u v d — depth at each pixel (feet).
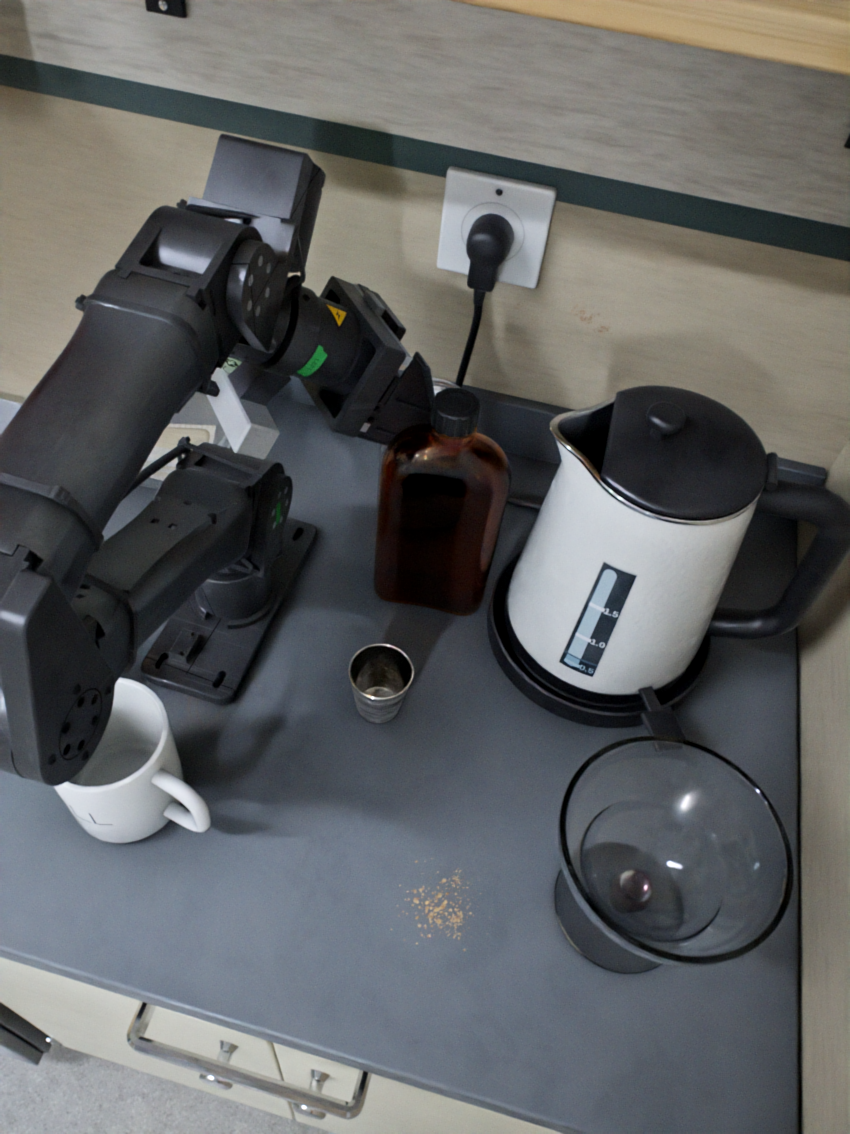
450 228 2.269
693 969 1.896
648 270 2.256
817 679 2.270
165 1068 3.580
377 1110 2.828
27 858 1.937
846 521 1.839
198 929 1.873
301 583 2.437
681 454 1.790
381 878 1.966
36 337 3.026
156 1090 4.230
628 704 2.225
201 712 2.179
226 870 1.952
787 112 1.893
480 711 2.236
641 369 2.492
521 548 2.569
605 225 2.193
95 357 1.382
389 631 2.362
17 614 1.132
